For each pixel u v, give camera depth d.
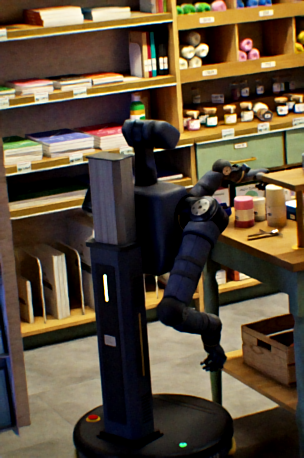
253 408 4.831
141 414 3.939
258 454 4.436
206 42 6.120
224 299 6.073
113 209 3.775
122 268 3.804
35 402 5.030
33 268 5.948
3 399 3.271
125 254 3.793
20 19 5.659
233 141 5.830
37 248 5.791
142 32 5.723
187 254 3.735
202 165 5.780
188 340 5.612
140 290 3.860
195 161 5.807
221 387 4.699
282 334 4.656
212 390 4.698
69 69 5.819
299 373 4.093
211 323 3.895
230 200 6.062
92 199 3.823
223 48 5.991
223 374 5.191
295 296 4.013
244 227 4.362
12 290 3.246
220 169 4.379
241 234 4.282
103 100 5.932
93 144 5.537
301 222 4.049
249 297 6.138
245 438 4.572
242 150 5.862
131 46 5.794
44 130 5.826
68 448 4.588
